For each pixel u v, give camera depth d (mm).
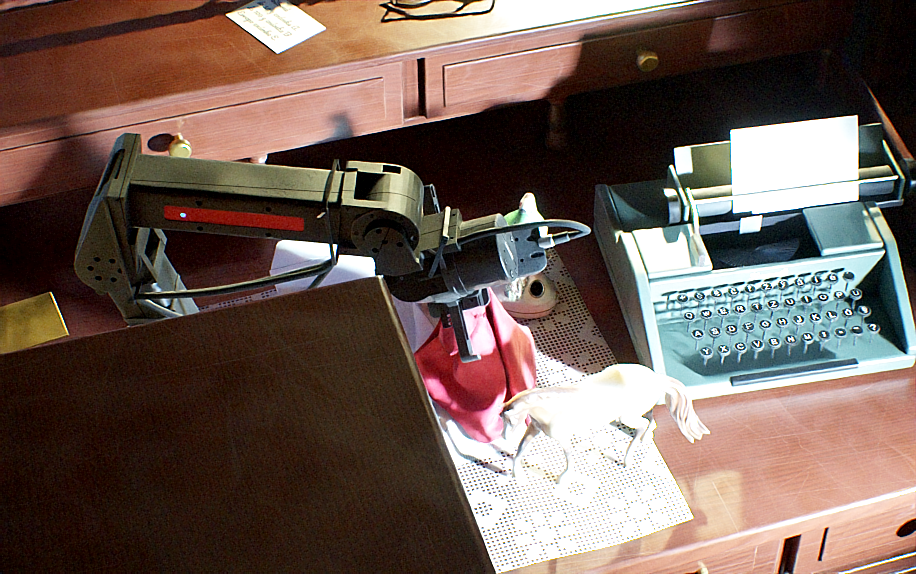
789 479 1887
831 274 1985
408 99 2138
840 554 1960
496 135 2287
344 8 2124
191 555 1155
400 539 1163
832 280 1978
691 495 1874
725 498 1870
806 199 2033
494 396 1894
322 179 1589
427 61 2092
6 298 2088
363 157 2259
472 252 1600
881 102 3534
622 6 2123
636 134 2286
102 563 1151
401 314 2038
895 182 2059
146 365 1274
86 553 1156
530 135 2286
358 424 1233
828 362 1945
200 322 1303
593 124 2301
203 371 1269
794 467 1899
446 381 1924
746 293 1967
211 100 2041
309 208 1569
